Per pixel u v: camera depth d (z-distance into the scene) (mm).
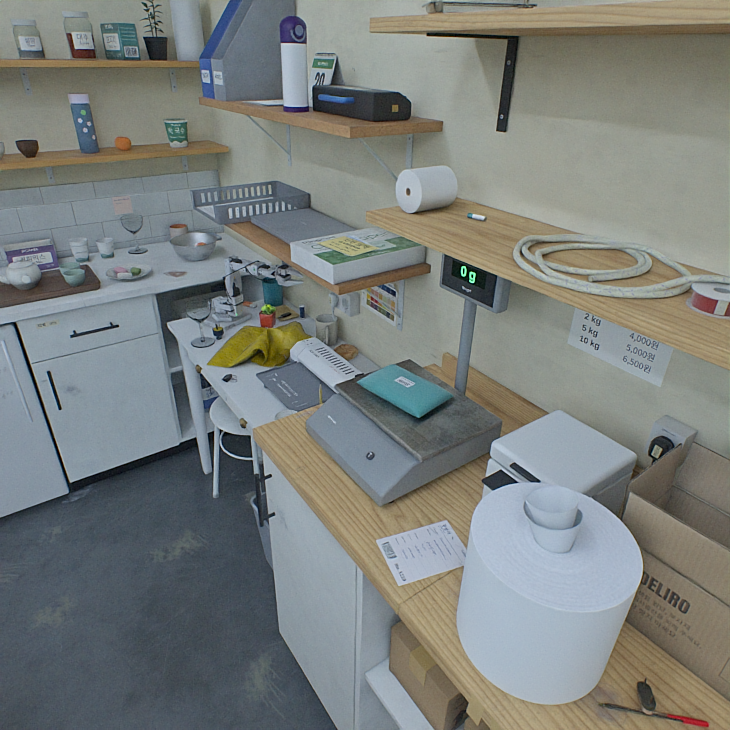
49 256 2191
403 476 1055
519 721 734
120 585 1927
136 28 2148
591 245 975
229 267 1956
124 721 1538
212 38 1747
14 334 1890
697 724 729
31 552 2045
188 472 2445
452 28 860
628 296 781
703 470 876
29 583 1927
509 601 690
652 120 908
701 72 831
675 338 699
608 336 1081
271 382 1657
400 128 1235
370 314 1799
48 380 2019
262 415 1575
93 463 2264
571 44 987
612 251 973
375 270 1394
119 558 2028
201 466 2482
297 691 1618
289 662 1695
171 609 1848
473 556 746
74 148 2198
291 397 1588
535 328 1236
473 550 745
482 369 1420
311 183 1885
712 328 703
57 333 1967
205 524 2180
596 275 837
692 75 842
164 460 2514
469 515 1059
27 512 2220
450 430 1123
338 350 1876
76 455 2206
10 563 2000
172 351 2452
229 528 2164
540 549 734
